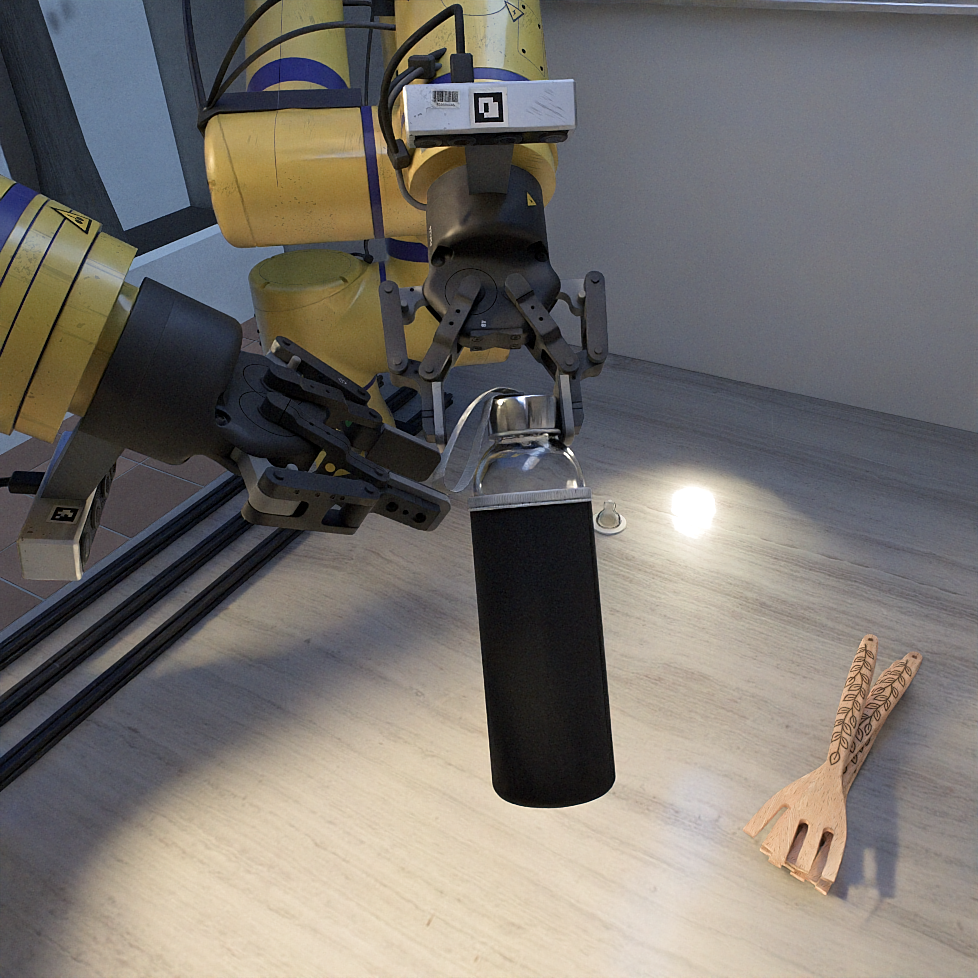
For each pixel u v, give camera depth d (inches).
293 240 26.18
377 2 39.54
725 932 28.25
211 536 44.99
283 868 30.46
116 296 13.20
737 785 32.82
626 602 41.29
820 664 37.76
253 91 26.27
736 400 57.02
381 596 42.05
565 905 29.12
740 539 45.03
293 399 16.30
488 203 19.32
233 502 48.82
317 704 36.56
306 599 41.99
